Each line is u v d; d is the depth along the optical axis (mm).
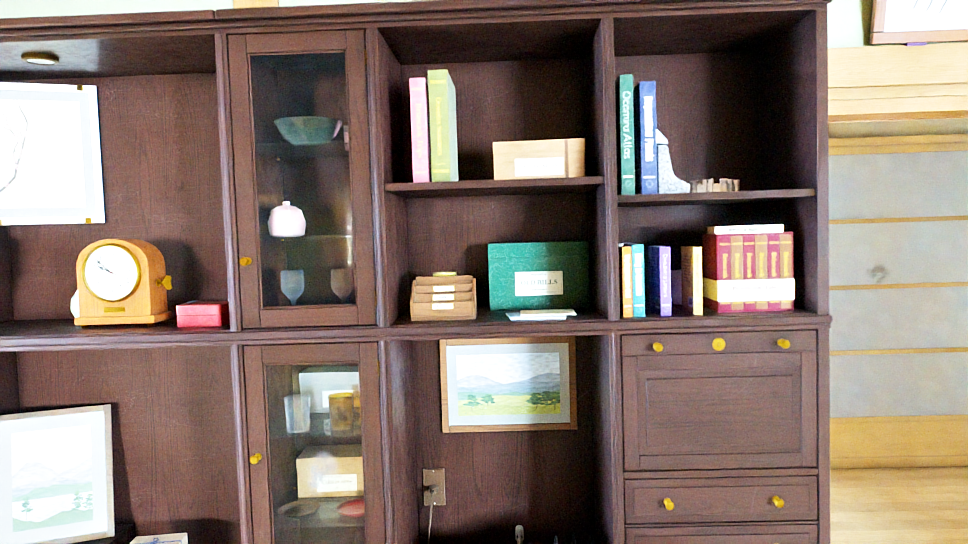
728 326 1859
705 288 2058
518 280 2152
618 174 1936
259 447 1919
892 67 2213
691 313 1937
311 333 1882
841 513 3554
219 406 2343
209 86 2283
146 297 2030
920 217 4090
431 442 2330
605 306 1918
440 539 2348
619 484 1890
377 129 1857
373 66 1844
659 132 2107
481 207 2281
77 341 1901
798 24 1920
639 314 1910
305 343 1910
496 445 2325
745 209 2258
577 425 2313
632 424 1886
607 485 1989
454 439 2327
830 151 4082
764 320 1846
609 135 1837
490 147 2269
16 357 2351
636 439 1889
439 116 1888
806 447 1877
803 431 1875
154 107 2292
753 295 1928
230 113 1870
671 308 2071
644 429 1891
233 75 1863
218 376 2338
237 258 1889
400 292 2105
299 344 1901
